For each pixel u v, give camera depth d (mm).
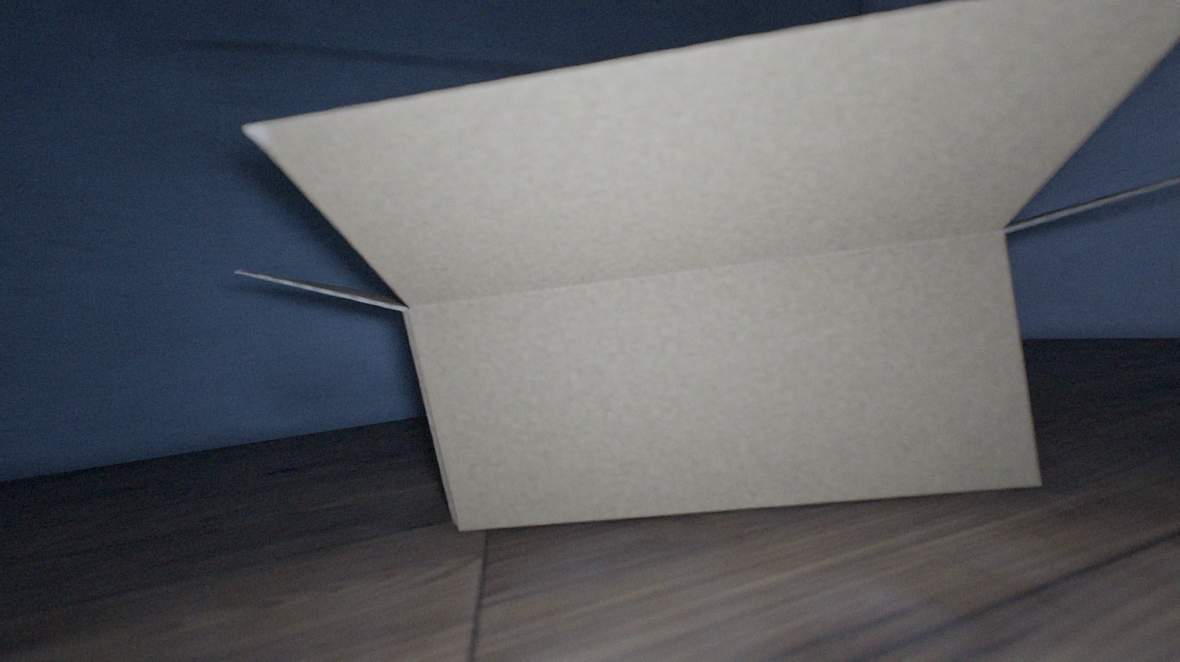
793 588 161
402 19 695
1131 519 179
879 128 156
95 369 592
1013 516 192
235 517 315
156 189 609
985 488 217
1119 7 126
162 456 613
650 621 152
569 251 203
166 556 259
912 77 141
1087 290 684
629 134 153
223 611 191
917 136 160
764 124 152
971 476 217
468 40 723
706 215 188
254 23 640
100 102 592
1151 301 619
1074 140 165
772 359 221
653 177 169
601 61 787
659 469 230
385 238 189
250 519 307
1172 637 120
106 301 595
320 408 667
